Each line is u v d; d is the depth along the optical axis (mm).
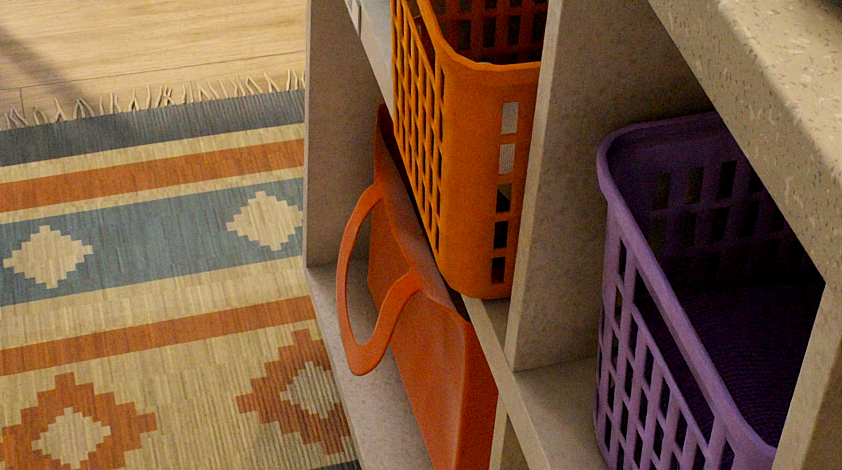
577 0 810
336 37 1495
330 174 1596
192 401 1666
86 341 1718
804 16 584
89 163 1935
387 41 1221
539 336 961
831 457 613
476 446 1383
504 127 1008
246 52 2133
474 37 1132
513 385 971
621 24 829
